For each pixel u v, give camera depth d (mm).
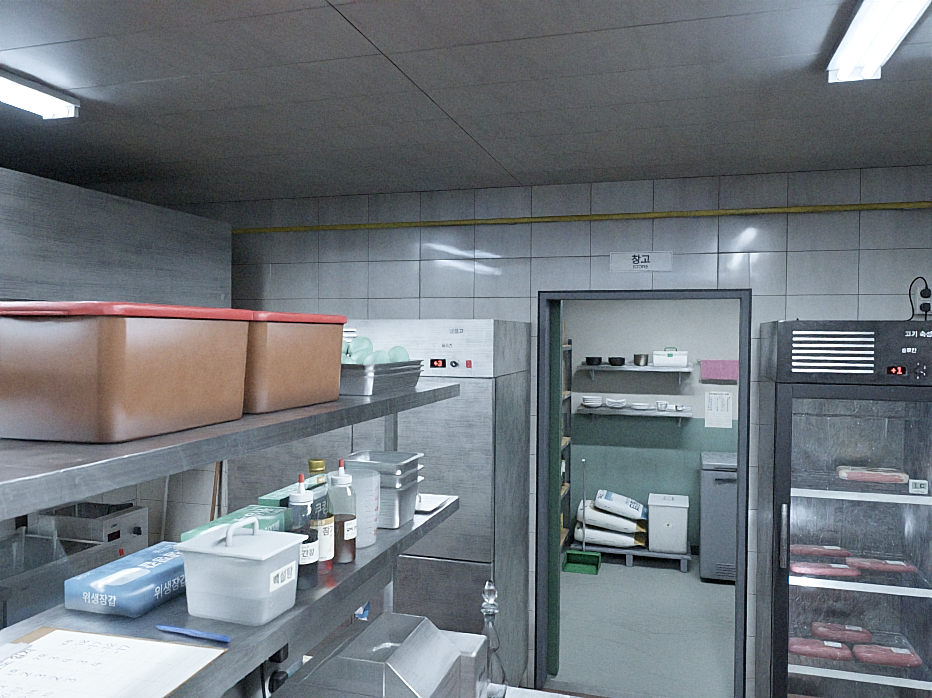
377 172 3428
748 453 3431
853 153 3013
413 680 1257
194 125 2668
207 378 1050
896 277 3242
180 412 996
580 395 6297
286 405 1290
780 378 2789
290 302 4111
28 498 688
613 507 5807
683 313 6040
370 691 1254
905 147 2907
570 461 6243
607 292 3605
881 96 2293
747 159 3122
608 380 6227
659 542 5703
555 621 3879
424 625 1417
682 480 6068
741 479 3442
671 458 6090
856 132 2696
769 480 2975
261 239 4157
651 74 2113
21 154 3124
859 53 1799
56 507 3643
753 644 3442
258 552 1126
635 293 3566
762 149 2953
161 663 992
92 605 1182
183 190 3894
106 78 2179
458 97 2330
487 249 3777
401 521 1704
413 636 1363
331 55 1987
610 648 4239
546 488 3782
